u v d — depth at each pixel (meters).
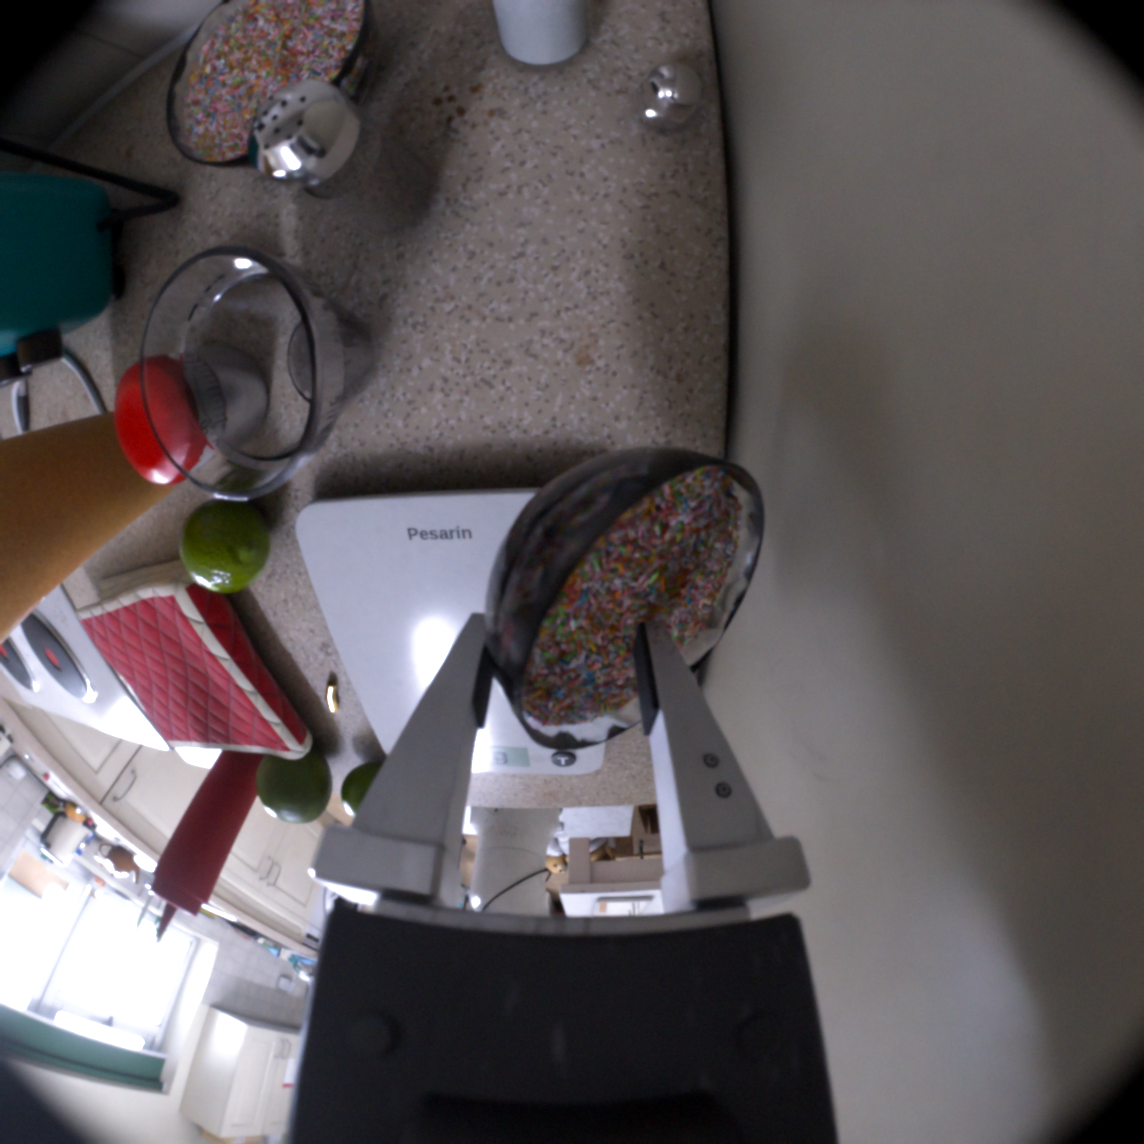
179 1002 0.990
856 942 0.080
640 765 0.322
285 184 0.073
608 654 0.127
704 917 0.059
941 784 0.064
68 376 0.144
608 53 0.095
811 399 0.116
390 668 0.242
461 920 0.057
